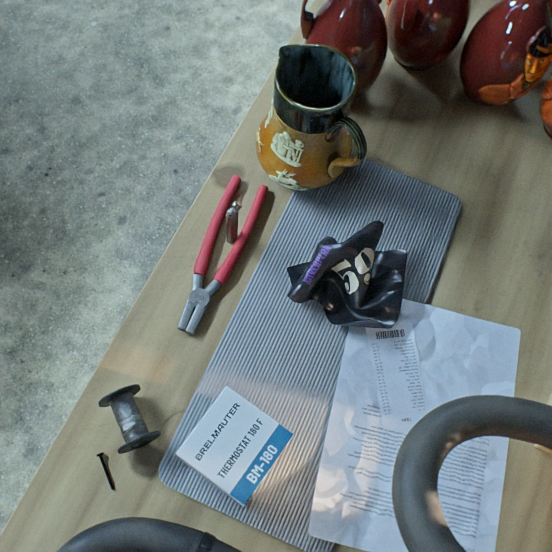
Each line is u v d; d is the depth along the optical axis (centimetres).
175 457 70.9
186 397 73.8
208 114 182.7
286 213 82.4
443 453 56.7
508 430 59.2
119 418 69.0
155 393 73.8
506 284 80.6
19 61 186.8
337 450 71.8
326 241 76.2
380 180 84.7
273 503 69.6
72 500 69.1
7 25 191.5
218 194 83.4
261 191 82.4
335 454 71.7
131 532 64.6
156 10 195.8
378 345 76.4
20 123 179.1
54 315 159.4
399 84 91.1
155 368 74.8
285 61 72.3
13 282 162.0
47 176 173.4
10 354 155.3
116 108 182.2
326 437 72.3
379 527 69.4
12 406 150.8
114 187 173.0
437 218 83.1
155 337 76.2
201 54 190.4
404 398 74.3
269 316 77.3
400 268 77.5
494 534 69.7
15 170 173.6
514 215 84.3
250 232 80.5
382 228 76.0
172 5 196.8
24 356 155.3
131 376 74.3
